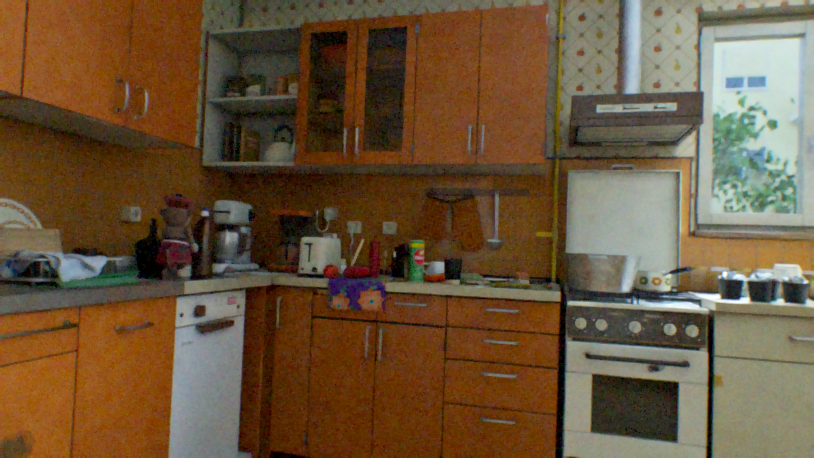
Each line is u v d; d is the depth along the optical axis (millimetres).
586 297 2352
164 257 2050
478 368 2237
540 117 2451
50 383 1419
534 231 2768
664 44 2653
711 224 2655
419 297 2314
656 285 2361
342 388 2385
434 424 2274
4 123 1886
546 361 2170
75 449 1500
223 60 3067
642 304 2105
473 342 2247
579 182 2680
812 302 2125
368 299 2344
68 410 1474
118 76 1949
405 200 2950
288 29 2835
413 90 2610
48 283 1695
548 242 2748
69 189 2147
